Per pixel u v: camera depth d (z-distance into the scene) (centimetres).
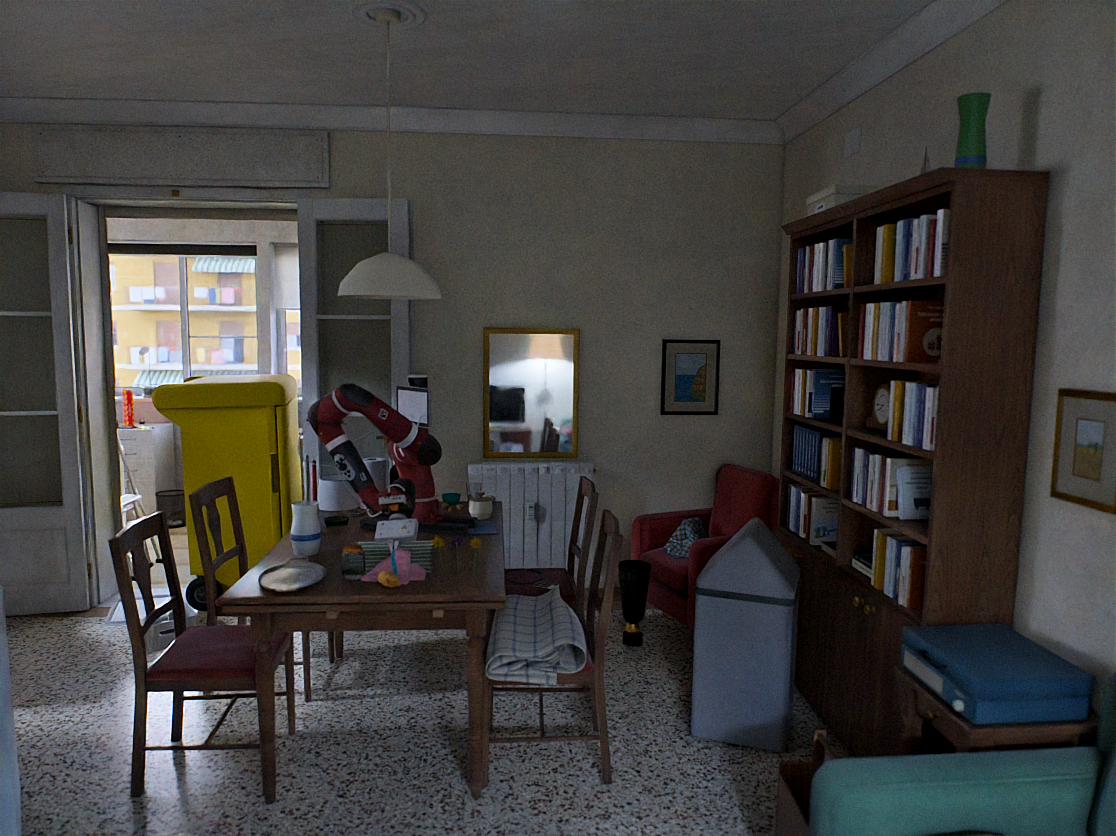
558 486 446.0
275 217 451.8
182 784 270.8
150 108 410.3
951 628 232.0
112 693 337.7
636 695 344.2
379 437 424.4
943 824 174.7
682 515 437.3
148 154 411.3
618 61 341.8
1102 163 209.1
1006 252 230.3
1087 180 214.6
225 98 401.5
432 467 448.9
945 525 238.9
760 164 443.6
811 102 391.1
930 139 293.9
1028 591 238.8
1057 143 226.3
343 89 385.6
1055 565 227.1
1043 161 232.3
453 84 376.5
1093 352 212.7
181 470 677.6
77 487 426.6
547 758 291.9
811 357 332.5
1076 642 218.4
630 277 445.2
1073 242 220.2
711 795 269.2
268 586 252.5
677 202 442.4
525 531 447.5
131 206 443.5
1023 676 199.0
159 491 628.1
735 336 454.1
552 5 283.6
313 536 288.4
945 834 175.6
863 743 277.3
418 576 265.9
